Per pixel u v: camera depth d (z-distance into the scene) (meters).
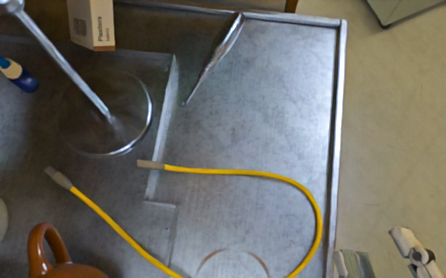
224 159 0.551
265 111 0.572
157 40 0.608
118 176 0.545
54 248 0.475
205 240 0.519
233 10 0.609
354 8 1.669
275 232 0.522
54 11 0.624
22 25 0.339
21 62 0.598
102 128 0.552
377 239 1.388
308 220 0.526
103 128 0.552
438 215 1.411
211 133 0.563
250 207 0.531
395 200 1.428
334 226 0.512
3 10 0.303
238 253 0.514
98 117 0.556
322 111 0.572
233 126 0.566
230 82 0.586
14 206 0.534
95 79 0.575
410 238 0.314
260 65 0.594
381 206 1.422
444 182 1.446
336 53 0.600
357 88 1.560
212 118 0.570
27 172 0.547
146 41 0.607
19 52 0.603
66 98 0.567
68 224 0.526
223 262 0.511
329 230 0.510
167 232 0.520
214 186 0.540
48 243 0.472
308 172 0.545
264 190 0.538
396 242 0.318
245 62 0.596
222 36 0.576
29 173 0.547
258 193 0.537
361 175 1.456
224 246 0.517
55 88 0.585
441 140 1.494
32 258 0.415
